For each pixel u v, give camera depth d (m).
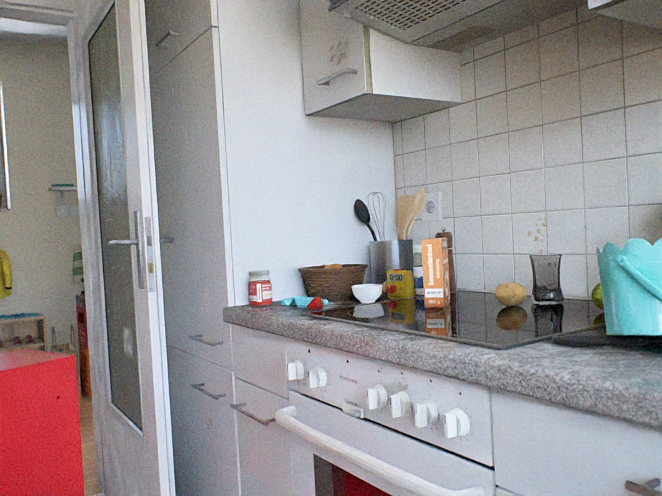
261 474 1.499
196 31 1.673
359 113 1.737
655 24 1.065
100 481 2.557
